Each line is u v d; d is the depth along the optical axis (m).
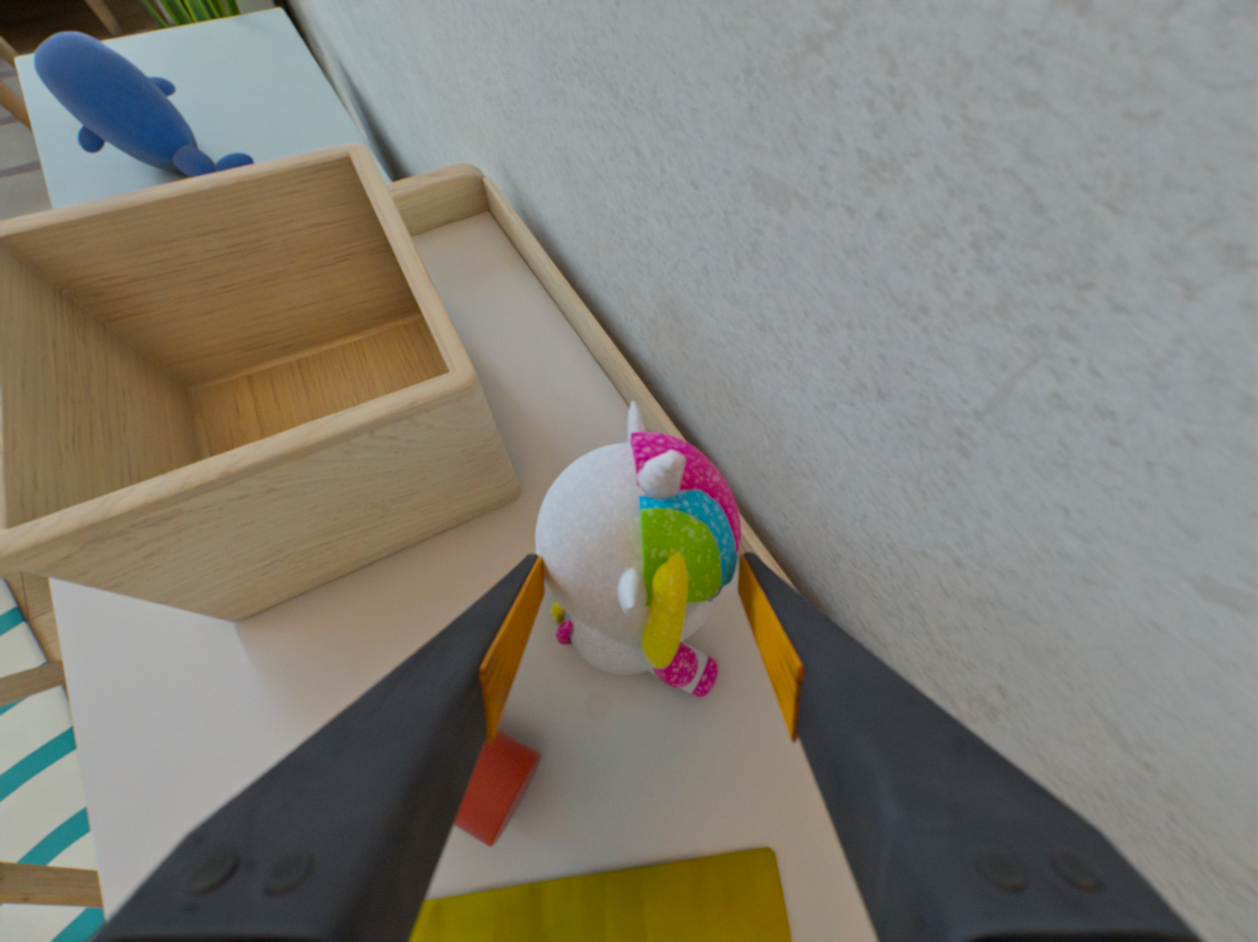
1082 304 0.107
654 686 0.254
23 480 0.170
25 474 0.171
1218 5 0.075
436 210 0.372
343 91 0.975
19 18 1.507
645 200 0.234
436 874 0.217
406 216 0.364
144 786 0.224
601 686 0.253
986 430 0.140
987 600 0.169
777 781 0.240
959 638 0.189
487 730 0.100
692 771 0.239
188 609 0.223
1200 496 0.105
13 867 0.526
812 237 0.160
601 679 0.254
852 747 0.076
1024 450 0.133
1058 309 0.111
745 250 0.191
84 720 0.233
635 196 0.240
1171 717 0.133
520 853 0.222
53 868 0.555
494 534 0.283
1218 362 0.093
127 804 0.221
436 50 0.390
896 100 0.120
